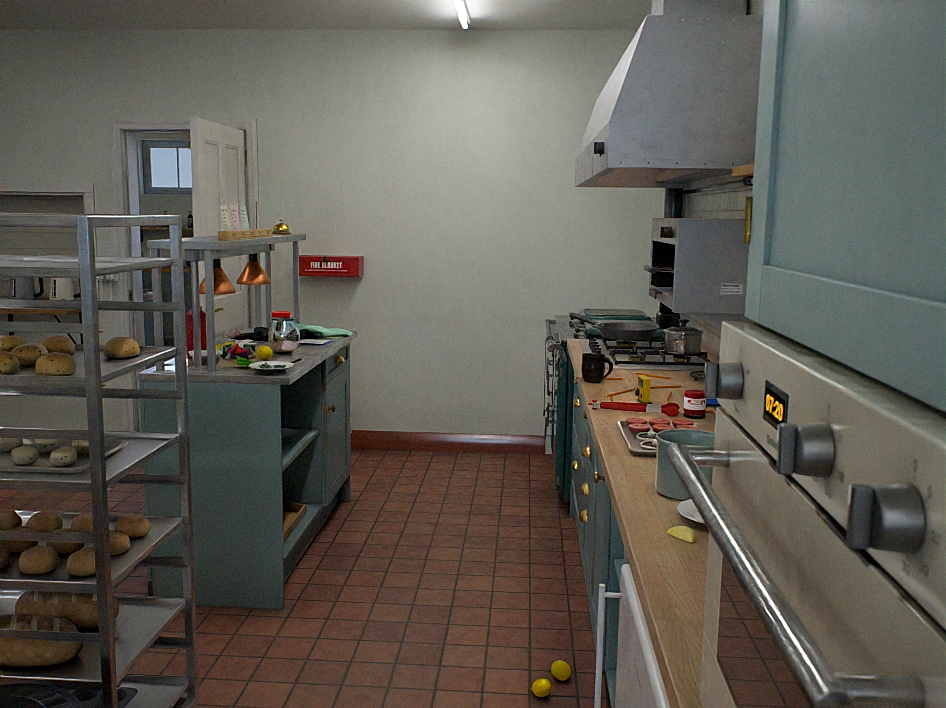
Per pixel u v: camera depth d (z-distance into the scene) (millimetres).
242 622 3265
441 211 5426
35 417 5813
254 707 2709
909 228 567
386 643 3122
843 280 684
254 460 3292
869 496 478
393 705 2730
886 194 605
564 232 5394
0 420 5833
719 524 697
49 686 1925
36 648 2075
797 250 802
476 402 5595
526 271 5446
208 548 3359
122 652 2171
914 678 467
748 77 2643
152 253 3226
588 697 2791
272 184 5471
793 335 785
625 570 1682
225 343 3802
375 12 4837
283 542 3592
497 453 5610
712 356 3843
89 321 1849
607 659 2629
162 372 3285
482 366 5557
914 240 560
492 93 5297
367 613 3352
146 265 2130
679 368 3482
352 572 3731
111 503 4560
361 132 5385
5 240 5890
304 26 5231
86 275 1834
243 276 3984
